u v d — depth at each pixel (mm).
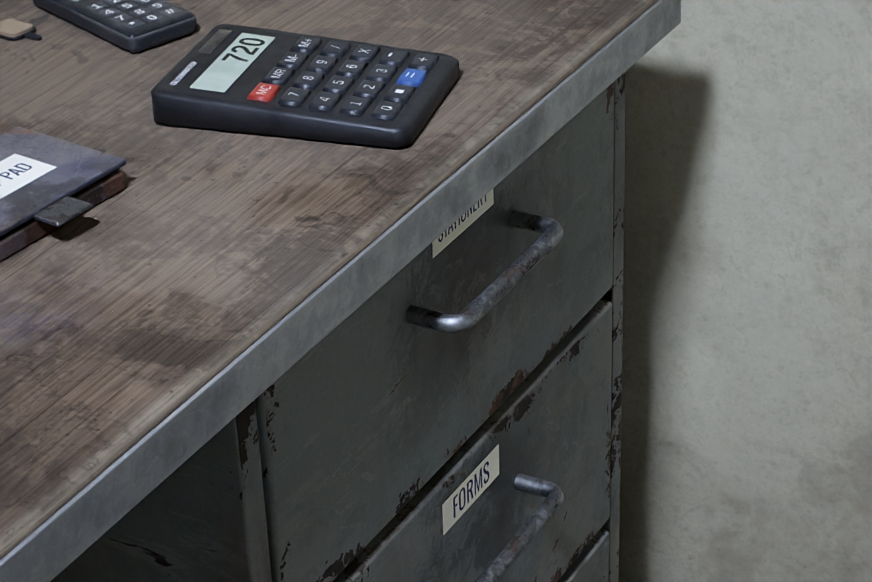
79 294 965
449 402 1191
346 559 1120
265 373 941
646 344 1550
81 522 837
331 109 1095
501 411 1270
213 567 1048
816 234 1435
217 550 1040
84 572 1102
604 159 1314
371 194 1042
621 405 1588
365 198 1039
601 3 1249
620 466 1615
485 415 1239
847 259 1432
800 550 1566
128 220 1027
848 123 1383
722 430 1551
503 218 1201
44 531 815
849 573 1554
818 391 1493
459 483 1227
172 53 1205
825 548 1554
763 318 1488
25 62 1202
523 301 1251
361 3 1261
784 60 1386
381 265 1017
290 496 1050
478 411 1229
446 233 1139
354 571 1138
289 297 957
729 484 1571
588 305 1343
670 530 1620
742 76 1407
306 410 1045
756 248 1464
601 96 1288
